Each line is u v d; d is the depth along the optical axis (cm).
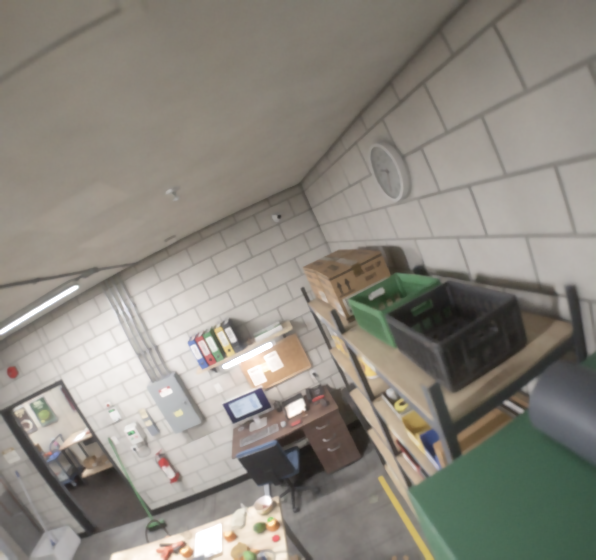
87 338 344.0
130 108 62.9
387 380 117.9
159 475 370.3
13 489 341.4
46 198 79.8
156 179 119.1
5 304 169.7
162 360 359.1
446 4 70.1
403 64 109.4
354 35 74.0
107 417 354.8
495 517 52.9
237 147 130.7
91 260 199.6
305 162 243.7
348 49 81.3
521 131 78.4
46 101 44.8
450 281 123.7
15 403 334.5
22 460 341.2
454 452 80.3
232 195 239.7
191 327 360.6
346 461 338.6
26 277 143.8
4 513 306.7
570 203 73.3
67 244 134.4
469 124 96.5
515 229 99.0
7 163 53.4
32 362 335.3
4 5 23.9
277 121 120.7
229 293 363.4
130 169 96.0
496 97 80.5
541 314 102.0
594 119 56.0
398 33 80.9
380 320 132.2
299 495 325.7
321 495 313.1
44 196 77.9
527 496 53.1
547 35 55.6
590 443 45.4
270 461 291.4
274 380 378.1
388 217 192.8
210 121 92.0
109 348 348.8
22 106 42.0
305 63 80.6
